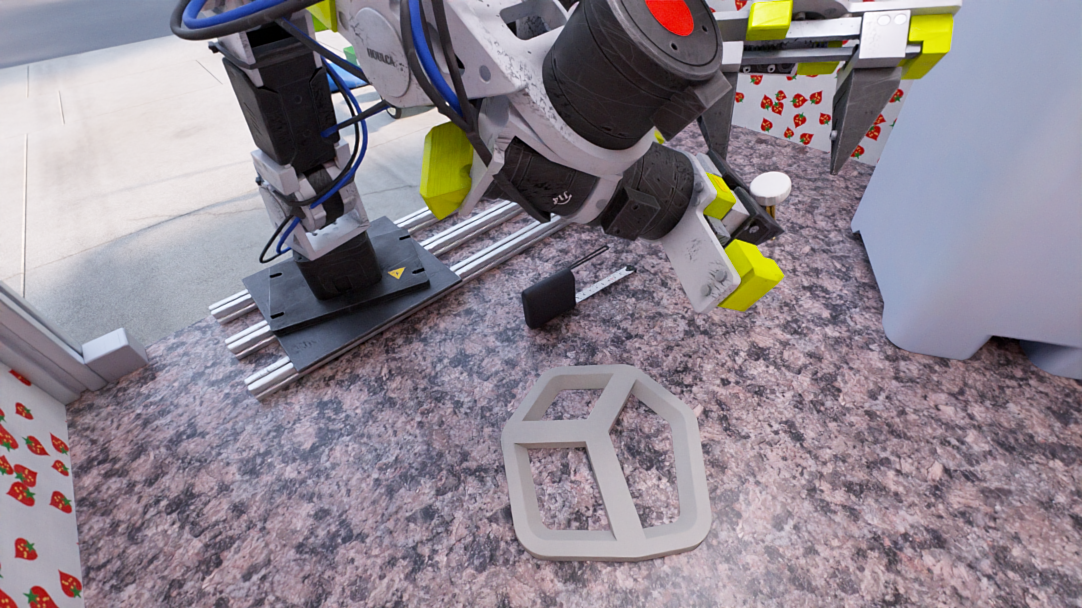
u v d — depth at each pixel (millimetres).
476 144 192
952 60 423
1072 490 354
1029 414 402
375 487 389
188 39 179
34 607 298
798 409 420
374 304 519
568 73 168
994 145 348
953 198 390
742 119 854
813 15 274
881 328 484
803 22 273
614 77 157
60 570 336
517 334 508
